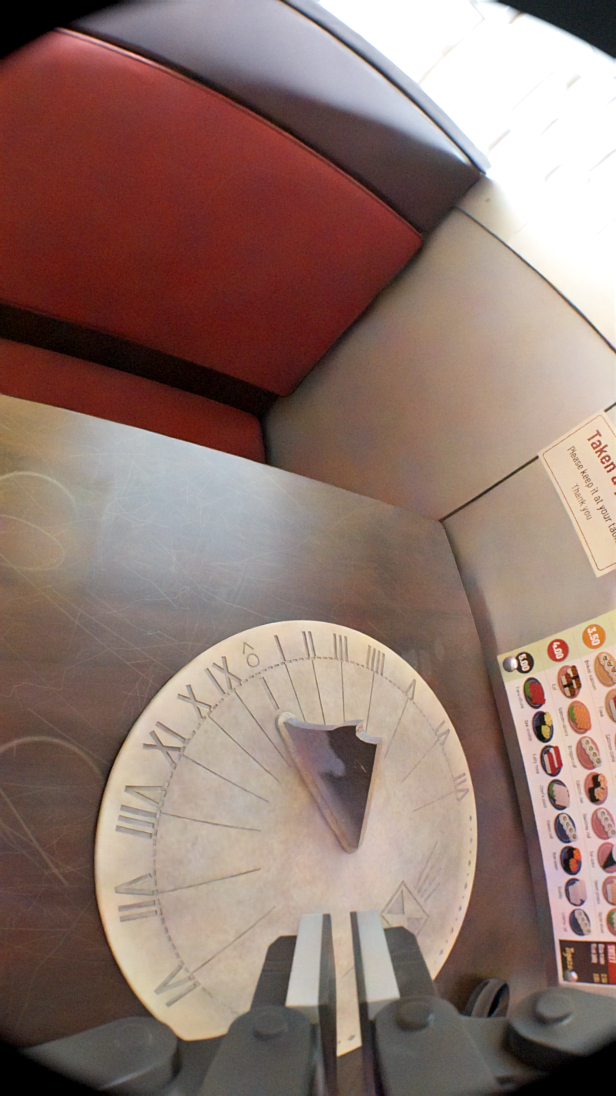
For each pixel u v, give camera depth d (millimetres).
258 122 303
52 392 506
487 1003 159
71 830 118
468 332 426
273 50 237
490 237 401
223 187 361
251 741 176
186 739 159
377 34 396
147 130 280
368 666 243
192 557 213
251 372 645
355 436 579
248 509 254
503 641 348
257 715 185
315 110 308
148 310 495
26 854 103
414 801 213
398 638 283
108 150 287
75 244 378
